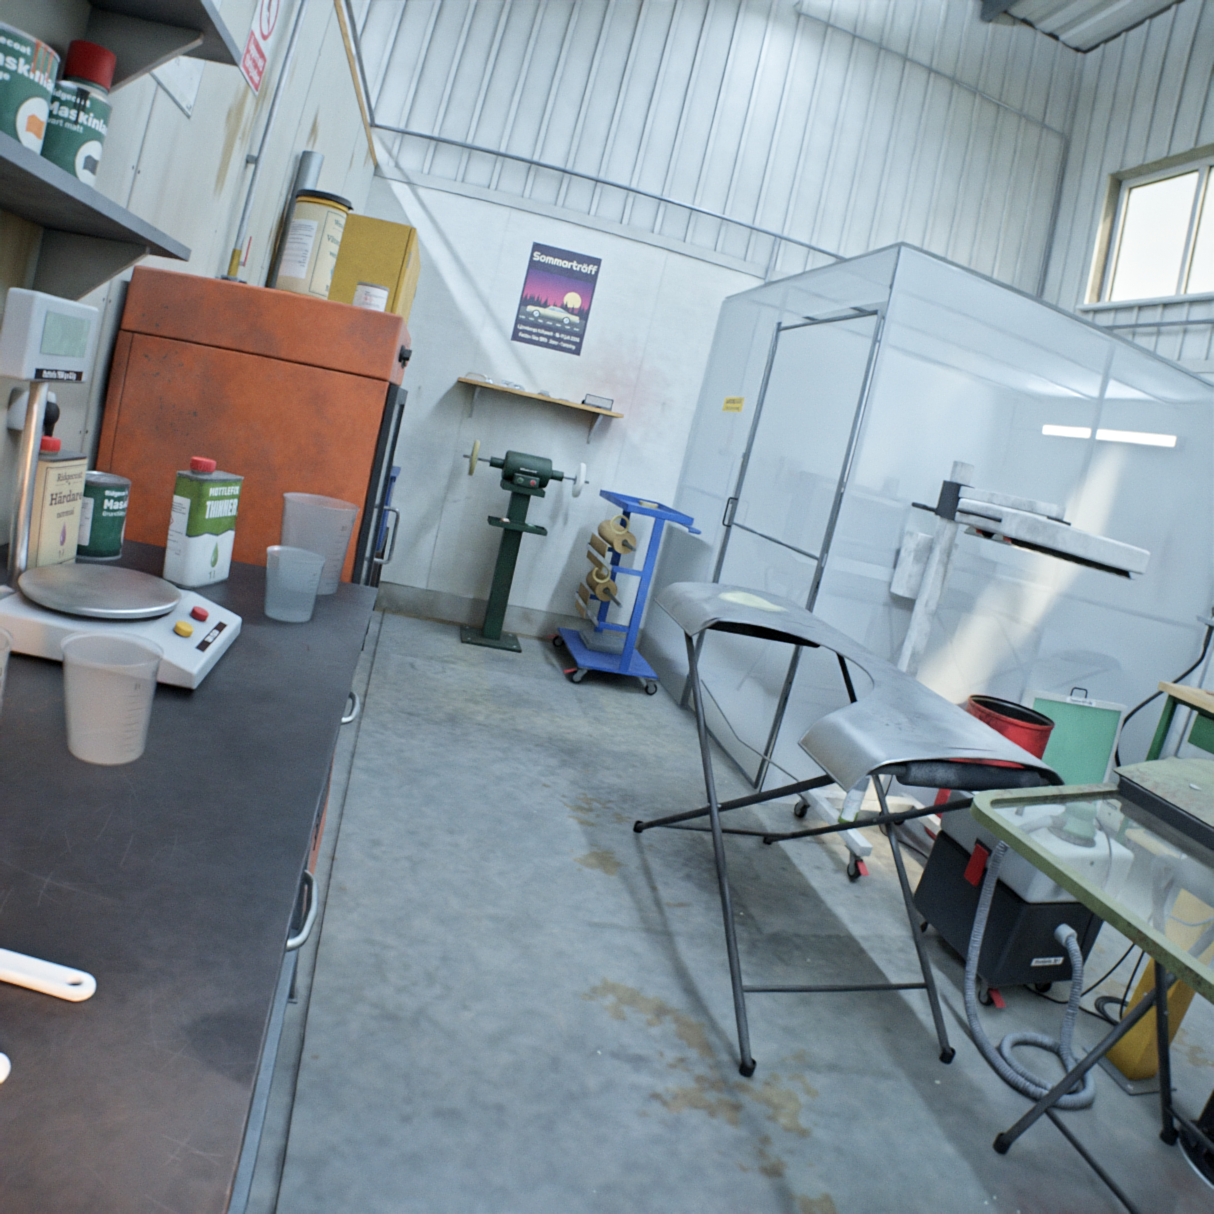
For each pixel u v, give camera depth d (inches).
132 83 46.54
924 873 93.87
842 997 78.58
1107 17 179.53
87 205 31.80
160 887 19.49
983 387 121.49
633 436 194.70
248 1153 38.30
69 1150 11.64
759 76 182.47
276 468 59.39
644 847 104.45
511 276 181.50
